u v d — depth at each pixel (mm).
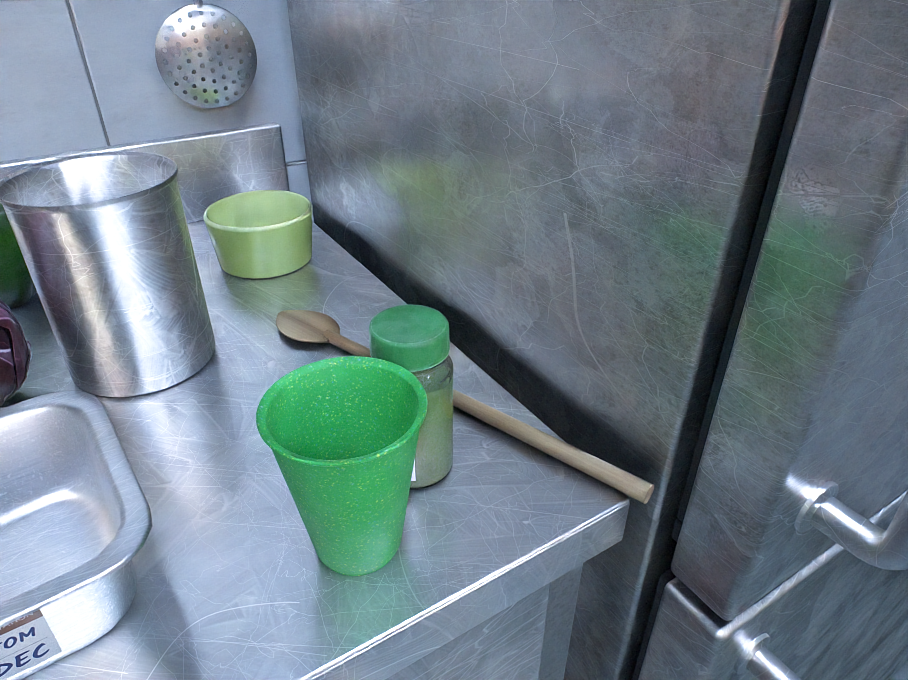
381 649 338
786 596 451
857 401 341
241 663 320
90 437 367
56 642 306
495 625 401
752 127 291
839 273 280
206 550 377
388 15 533
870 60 246
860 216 265
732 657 448
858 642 714
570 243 421
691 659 446
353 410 369
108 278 443
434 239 579
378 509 325
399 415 358
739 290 341
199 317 514
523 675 459
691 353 361
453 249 555
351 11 587
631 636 505
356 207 711
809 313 297
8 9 621
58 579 285
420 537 385
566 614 488
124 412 482
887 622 761
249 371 526
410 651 354
